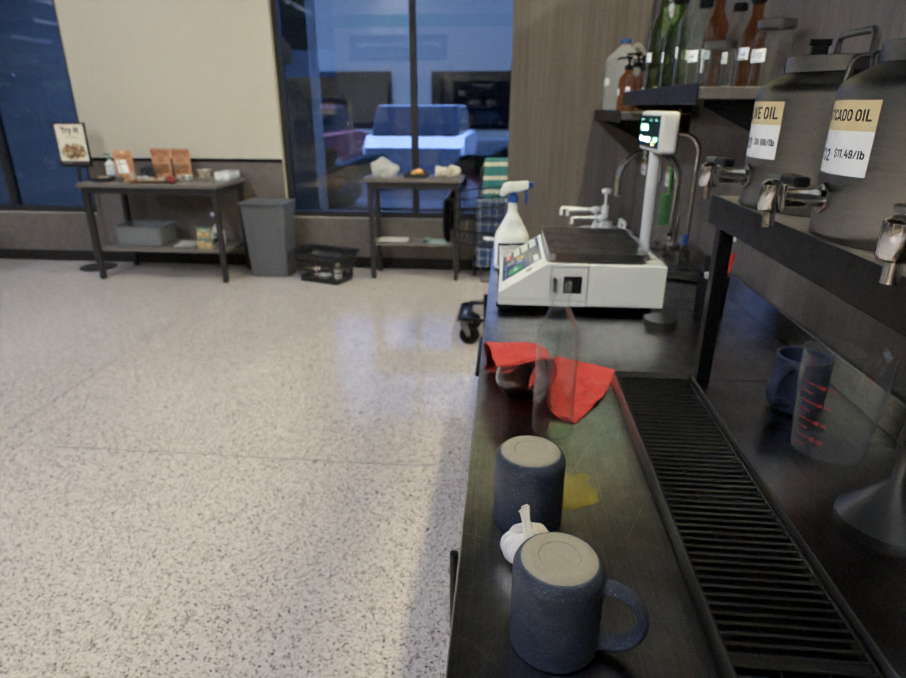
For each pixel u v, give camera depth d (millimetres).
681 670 545
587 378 1121
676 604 617
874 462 864
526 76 2752
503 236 1833
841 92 643
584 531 723
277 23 4859
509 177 2917
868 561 676
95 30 4959
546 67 2731
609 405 1027
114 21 4921
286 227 5013
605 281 1446
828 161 662
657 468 819
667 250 2002
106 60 5035
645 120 1527
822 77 774
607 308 1521
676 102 1420
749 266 1514
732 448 862
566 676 539
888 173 593
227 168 5258
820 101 767
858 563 673
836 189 646
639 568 665
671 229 1984
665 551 690
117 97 5133
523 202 2952
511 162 2891
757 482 786
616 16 2634
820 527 730
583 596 513
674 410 969
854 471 842
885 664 520
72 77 5109
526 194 1812
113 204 5470
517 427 957
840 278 616
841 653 542
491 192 4947
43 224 5601
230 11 4814
